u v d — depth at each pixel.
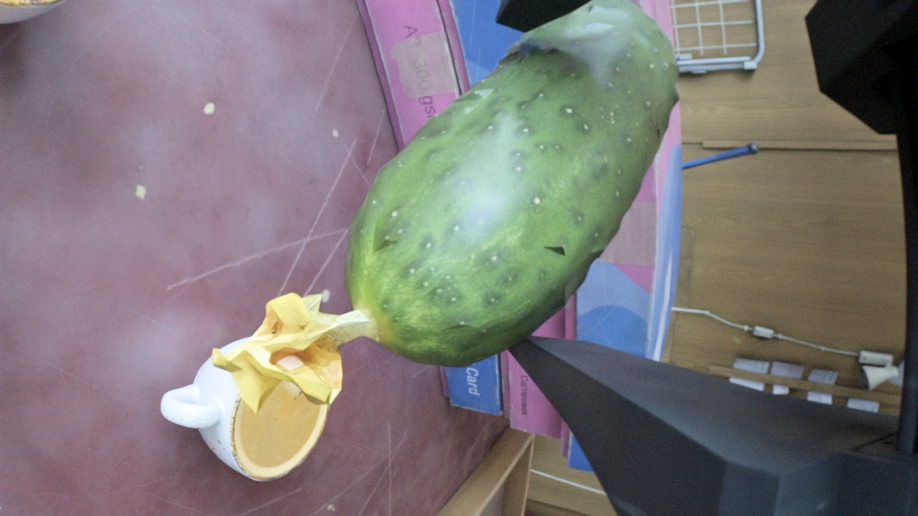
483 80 0.105
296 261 0.287
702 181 1.254
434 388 0.413
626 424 0.055
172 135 0.230
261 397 0.094
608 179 0.079
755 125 1.068
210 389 0.220
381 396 0.359
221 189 0.250
